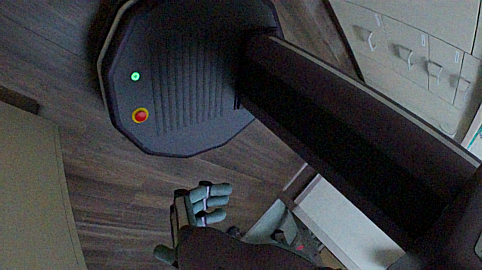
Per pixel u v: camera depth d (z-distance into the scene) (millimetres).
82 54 774
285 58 682
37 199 465
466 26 581
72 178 989
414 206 463
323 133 631
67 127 870
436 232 280
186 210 219
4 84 661
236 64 832
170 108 780
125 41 598
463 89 841
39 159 562
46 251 386
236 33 766
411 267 238
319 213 1911
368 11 937
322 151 650
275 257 157
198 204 273
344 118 567
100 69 674
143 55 644
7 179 438
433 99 1120
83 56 780
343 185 618
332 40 1449
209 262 171
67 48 734
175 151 887
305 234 2096
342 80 587
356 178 578
